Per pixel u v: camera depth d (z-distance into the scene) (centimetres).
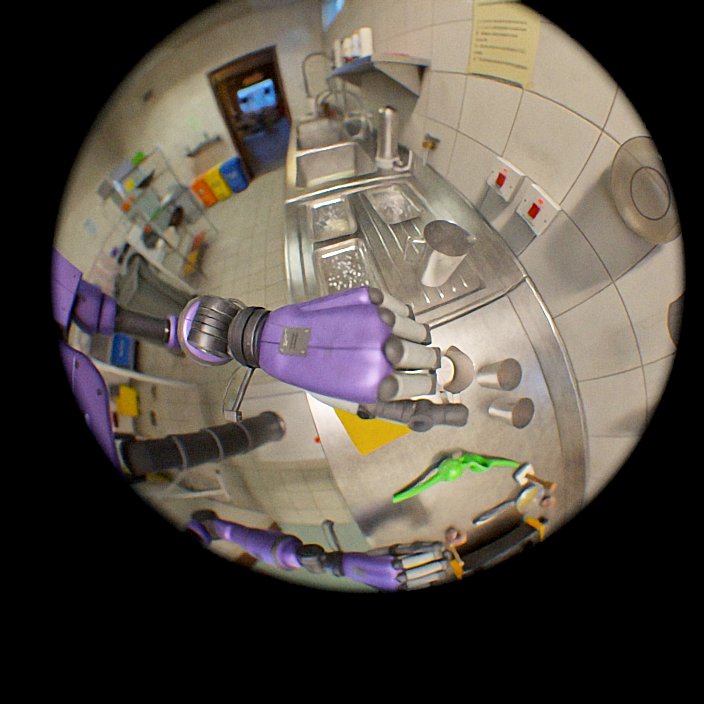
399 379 15.9
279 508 54.2
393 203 67.9
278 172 273.8
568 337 26.1
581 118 8.7
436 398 34.5
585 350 20.5
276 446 68.8
